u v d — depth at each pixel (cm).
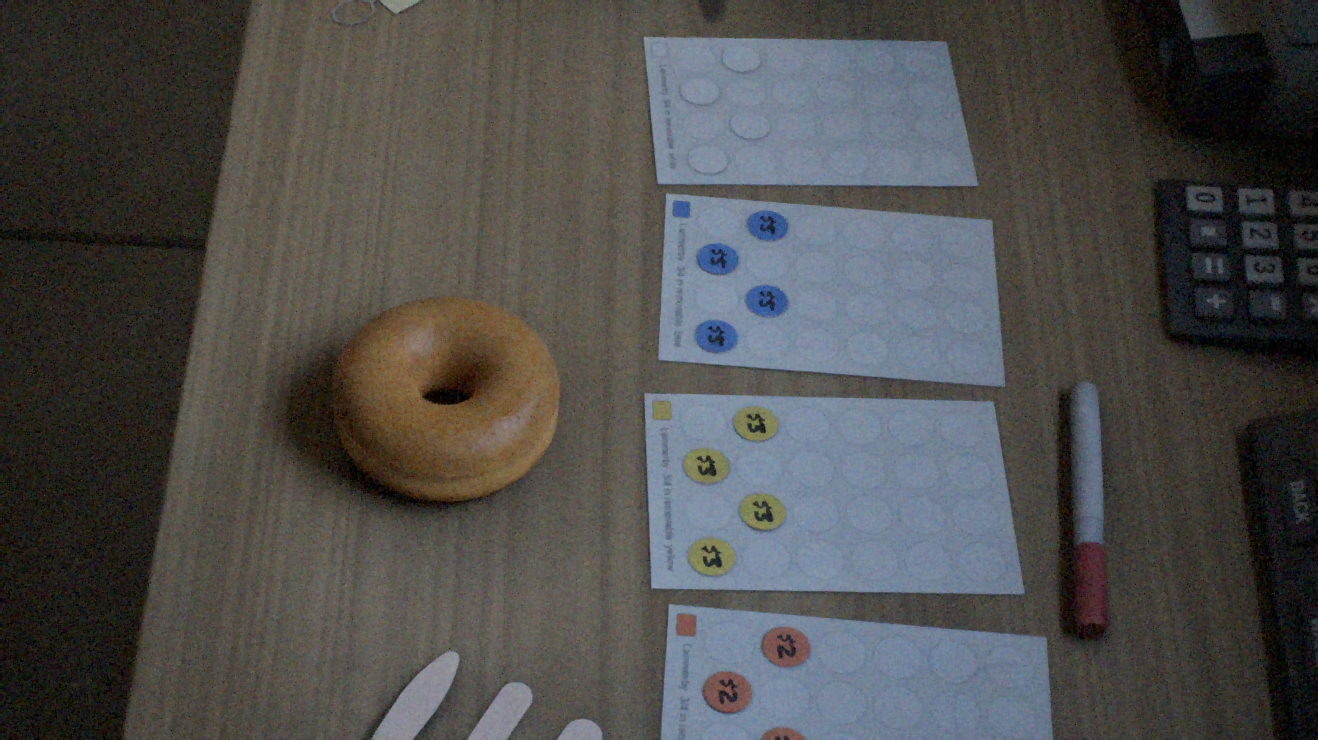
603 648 92.1
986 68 116.2
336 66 112.6
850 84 114.5
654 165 109.9
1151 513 98.6
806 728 90.3
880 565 95.7
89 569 184.2
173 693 89.2
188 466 96.3
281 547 94.0
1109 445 100.9
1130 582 96.2
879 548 96.2
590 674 91.3
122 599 182.6
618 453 98.5
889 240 107.8
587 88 113.0
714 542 95.7
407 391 94.9
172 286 204.2
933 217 109.0
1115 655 93.8
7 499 187.9
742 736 89.9
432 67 113.1
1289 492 97.6
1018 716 91.4
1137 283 107.3
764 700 91.0
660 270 105.5
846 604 94.4
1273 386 103.9
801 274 105.9
